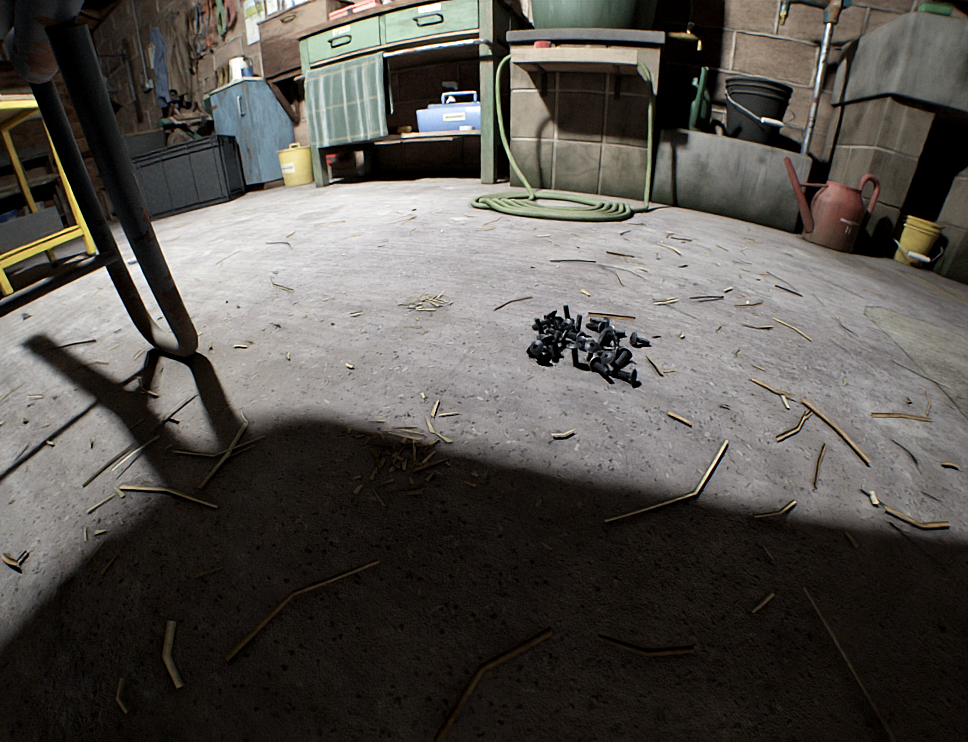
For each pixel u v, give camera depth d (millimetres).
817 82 904
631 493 222
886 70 687
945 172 837
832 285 597
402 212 1002
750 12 1020
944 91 598
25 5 86
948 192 836
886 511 179
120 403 308
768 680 119
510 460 250
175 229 1304
